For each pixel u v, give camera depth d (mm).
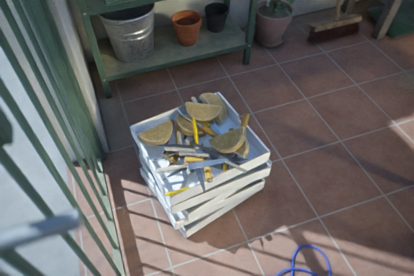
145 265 1214
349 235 1252
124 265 1217
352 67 1843
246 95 1740
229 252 1231
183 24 1794
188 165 1121
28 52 644
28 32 727
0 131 231
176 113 1322
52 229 179
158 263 1217
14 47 1032
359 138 1535
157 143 1187
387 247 1218
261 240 1254
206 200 1170
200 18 1698
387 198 1341
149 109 1706
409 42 1959
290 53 1942
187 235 1259
